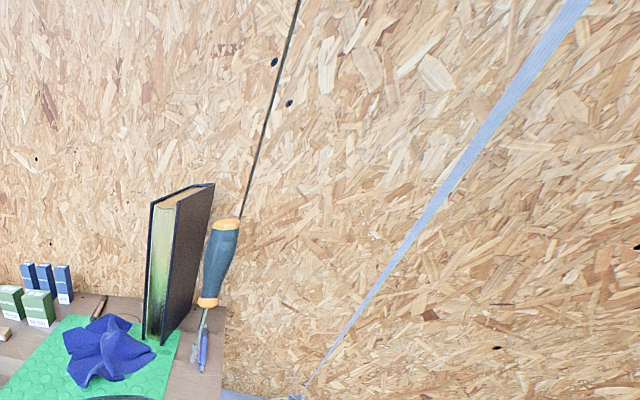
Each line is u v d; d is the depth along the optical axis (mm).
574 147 263
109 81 390
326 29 283
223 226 268
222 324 481
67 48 388
